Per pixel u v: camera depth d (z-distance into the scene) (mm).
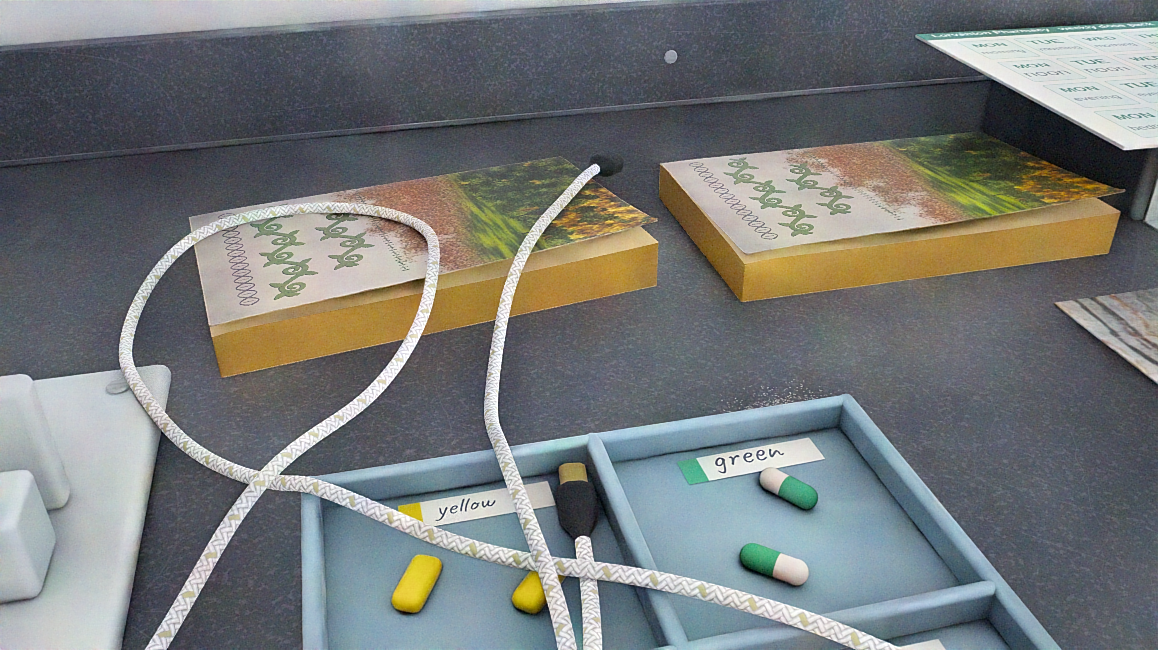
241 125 544
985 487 298
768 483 287
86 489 287
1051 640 228
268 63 531
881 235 403
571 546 272
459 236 395
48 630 241
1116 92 455
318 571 250
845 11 595
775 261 388
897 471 283
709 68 593
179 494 297
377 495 286
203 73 525
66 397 327
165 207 476
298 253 387
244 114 541
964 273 414
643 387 344
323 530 278
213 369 355
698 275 414
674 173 459
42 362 360
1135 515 286
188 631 252
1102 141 465
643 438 299
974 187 433
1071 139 486
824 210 416
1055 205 426
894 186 438
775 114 585
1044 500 292
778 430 310
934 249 404
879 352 362
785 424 310
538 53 563
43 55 502
